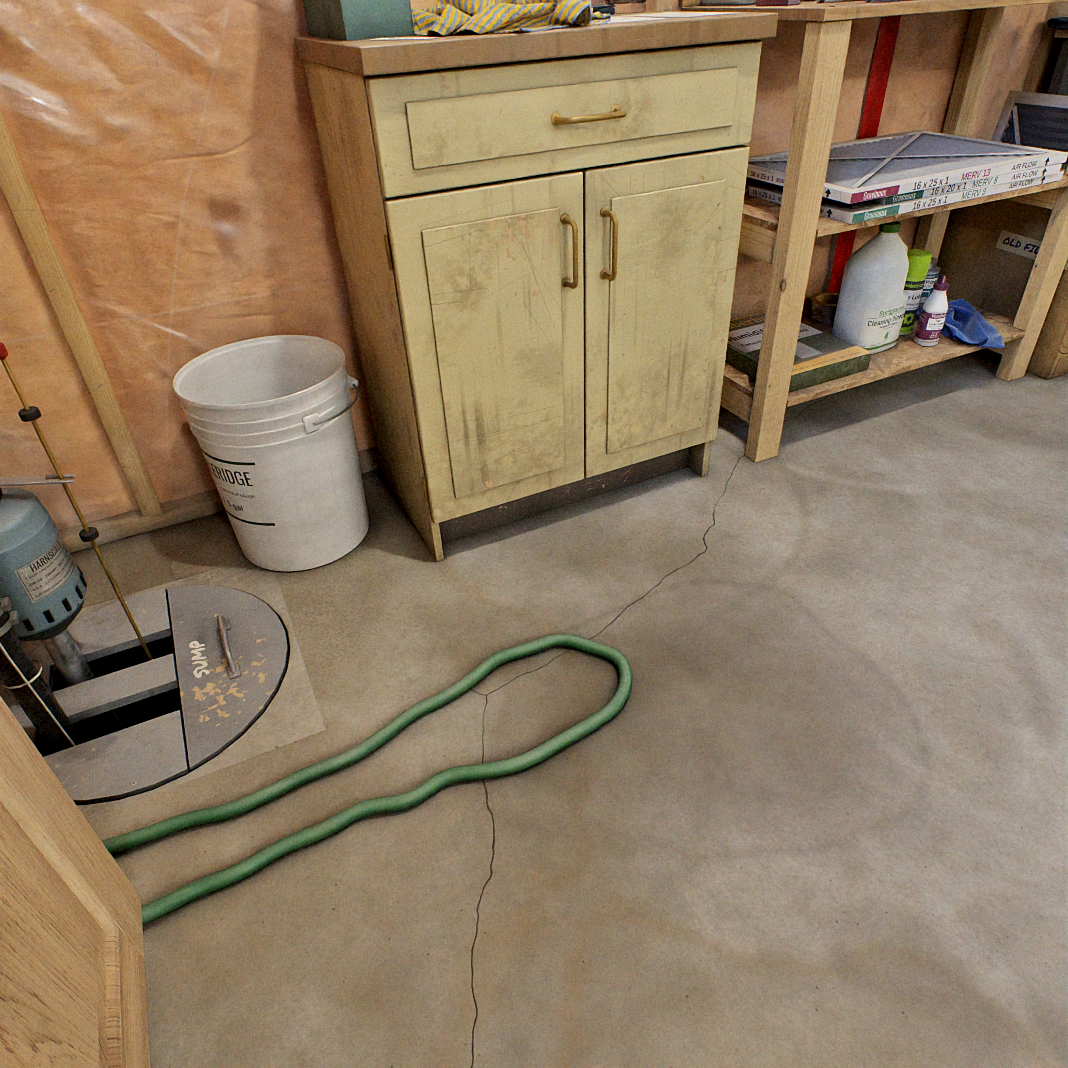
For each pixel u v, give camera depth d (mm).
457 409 1274
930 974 828
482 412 1298
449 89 1010
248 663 1259
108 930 680
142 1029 667
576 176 1152
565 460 1441
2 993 460
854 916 883
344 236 1360
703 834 976
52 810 625
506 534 1524
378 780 1066
